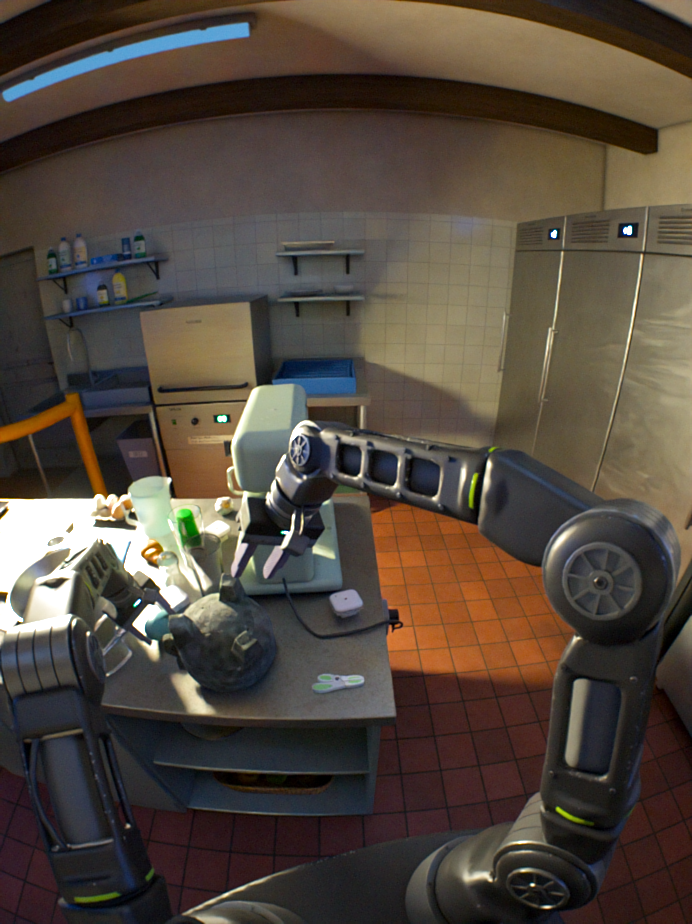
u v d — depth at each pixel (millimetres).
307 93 1648
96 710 310
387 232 2563
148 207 2373
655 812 1010
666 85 1118
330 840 1083
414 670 1732
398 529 2694
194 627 714
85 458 2101
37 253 2419
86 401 2402
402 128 2212
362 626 874
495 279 2731
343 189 2413
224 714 672
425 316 2858
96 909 173
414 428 3285
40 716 265
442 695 1610
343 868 390
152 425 2430
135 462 2673
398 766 1333
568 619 258
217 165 2279
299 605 930
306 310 2808
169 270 2604
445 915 296
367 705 700
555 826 251
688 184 1591
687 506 1237
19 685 273
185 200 2377
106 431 3172
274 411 867
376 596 957
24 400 3164
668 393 1317
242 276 2666
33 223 2303
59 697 281
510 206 2474
